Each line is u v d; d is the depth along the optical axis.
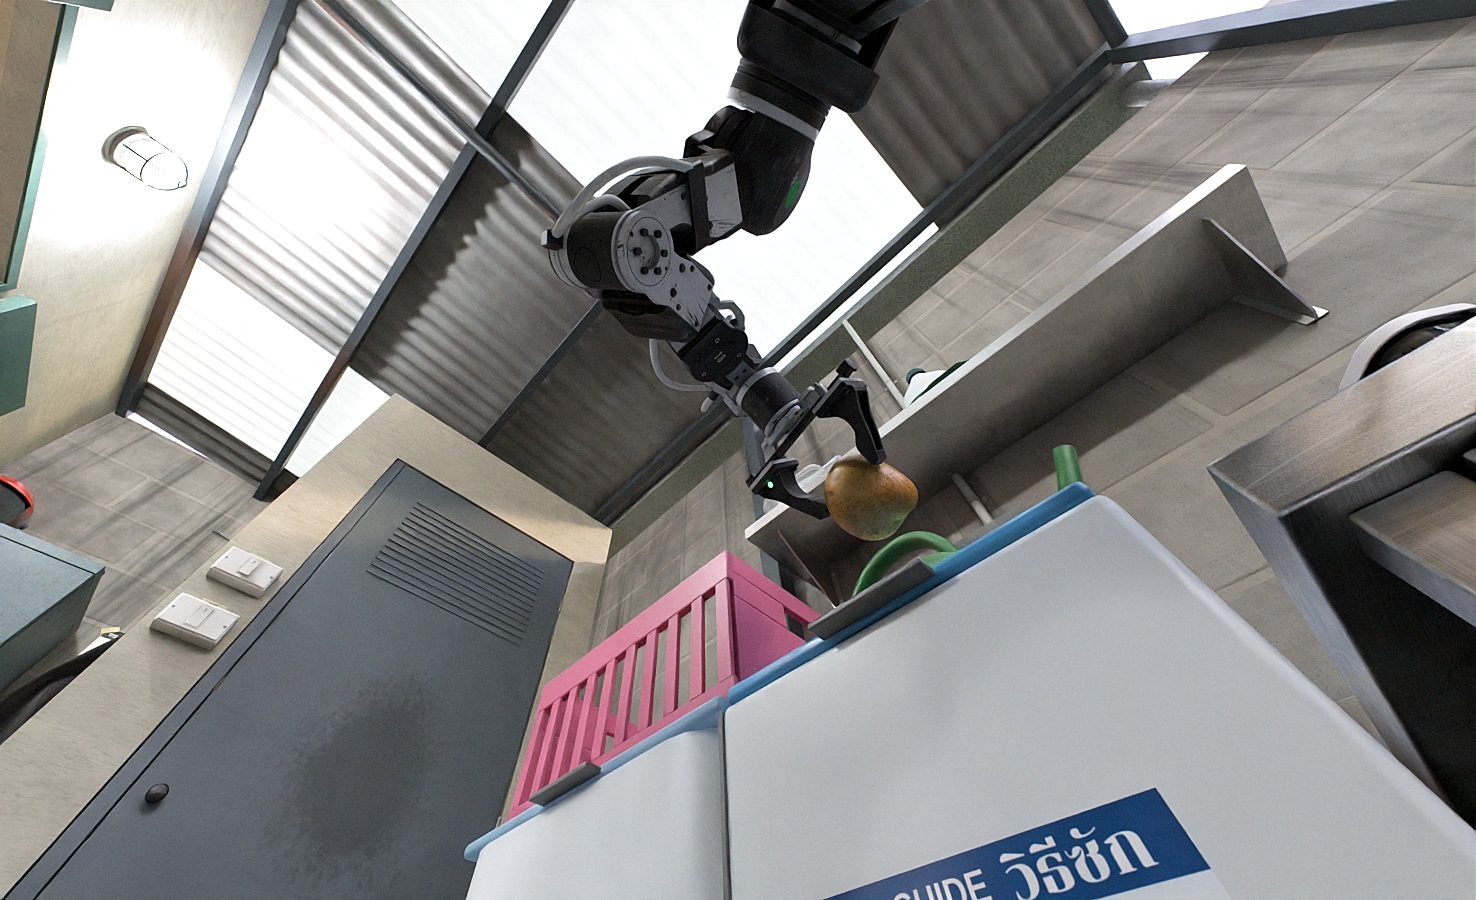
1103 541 0.274
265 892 0.930
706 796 0.387
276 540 1.313
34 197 1.345
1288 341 0.722
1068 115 1.565
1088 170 1.290
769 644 0.550
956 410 0.924
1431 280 0.643
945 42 1.535
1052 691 0.251
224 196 1.878
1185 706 0.213
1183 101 1.180
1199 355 0.804
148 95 1.430
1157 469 0.750
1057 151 1.576
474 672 1.454
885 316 1.857
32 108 1.220
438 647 1.428
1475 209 0.652
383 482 1.638
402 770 1.190
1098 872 0.203
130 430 2.310
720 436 2.132
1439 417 0.208
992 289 1.292
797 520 1.064
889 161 1.688
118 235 1.670
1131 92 1.460
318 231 1.916
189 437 2.430
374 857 1.062
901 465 0.989
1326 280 0.732
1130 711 0.225
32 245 1.440
